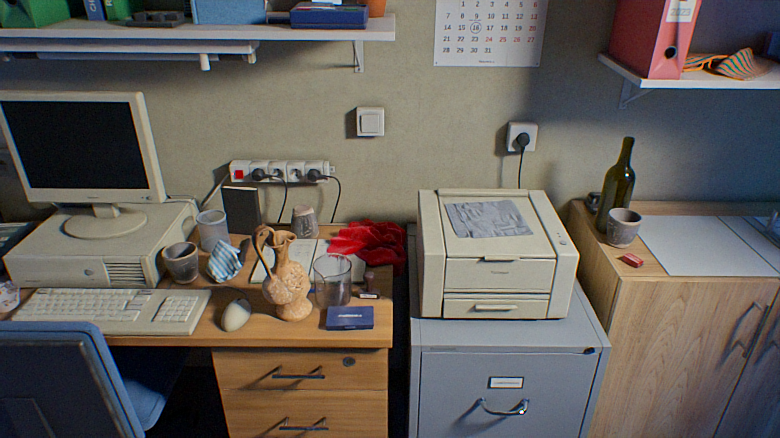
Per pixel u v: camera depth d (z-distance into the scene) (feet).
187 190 5.565
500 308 4.180
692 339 4.639
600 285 4.779
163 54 4.236
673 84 4.029
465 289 4.157
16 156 4.401
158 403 4.632
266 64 4.932
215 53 4.235
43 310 4.123
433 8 4.692
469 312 4.250
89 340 3.751
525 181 5.506
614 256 4.645
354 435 4.592
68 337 3.717
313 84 5.021
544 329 4.241
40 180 4.504
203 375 6.836
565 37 4.808
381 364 4.189
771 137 5.266
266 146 5.325
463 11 4.697
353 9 3.888
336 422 4.514
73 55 4.240
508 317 4.274
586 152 5.348
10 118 4.240
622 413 5.091
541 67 4.939
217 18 4.071
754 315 4.508
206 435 6.101
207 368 6.780
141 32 3.854
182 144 5.317
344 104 5.114
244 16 4.079
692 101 5.092
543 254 4.015
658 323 4.553
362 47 4.843
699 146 5.314
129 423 4.296
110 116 4.230
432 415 4.450
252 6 4.050
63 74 4.981
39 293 4.333
